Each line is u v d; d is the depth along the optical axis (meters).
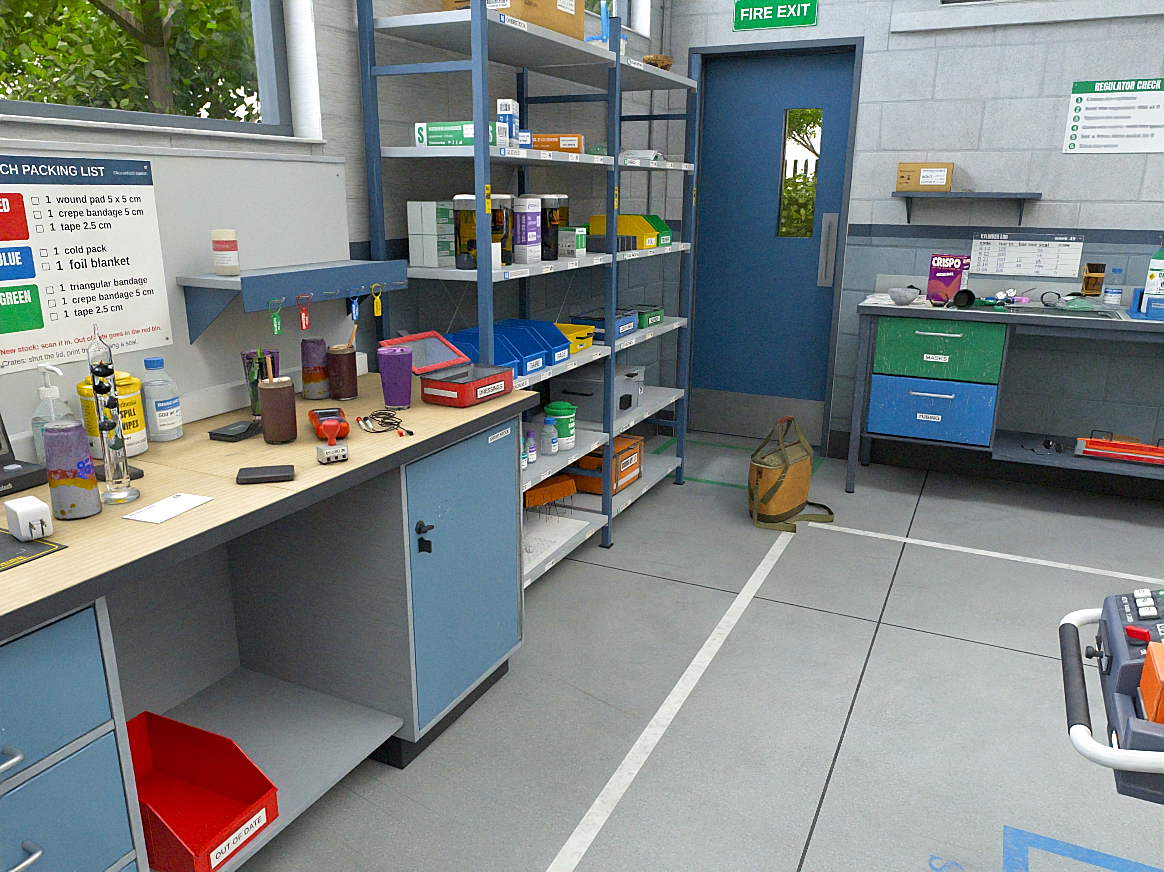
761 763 2.194
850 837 1.945
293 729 2.050
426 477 1.999
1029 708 2.437
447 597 2.148
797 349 4.810
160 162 1.905
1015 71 3.919
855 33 4.161
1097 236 3.939
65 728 1.257
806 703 2.453
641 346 4.728
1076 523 3.809
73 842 1.293
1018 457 3.842
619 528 3.715
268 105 2.373
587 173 3.872
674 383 5.016
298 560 2.118
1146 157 3.790
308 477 1.643
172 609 2.093
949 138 4.099
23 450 1.674
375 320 2.636
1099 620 1.494
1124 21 3.704
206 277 1.958
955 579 3.248
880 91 4.176
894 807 2.040
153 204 1.898
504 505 2.349
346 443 1.864
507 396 2.299
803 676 2.590
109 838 1.349
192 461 1.734
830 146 4.476
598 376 3.556
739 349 4.954
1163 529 3.748
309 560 2.102
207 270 2.053
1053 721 2.378
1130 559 3.437
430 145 2.478
